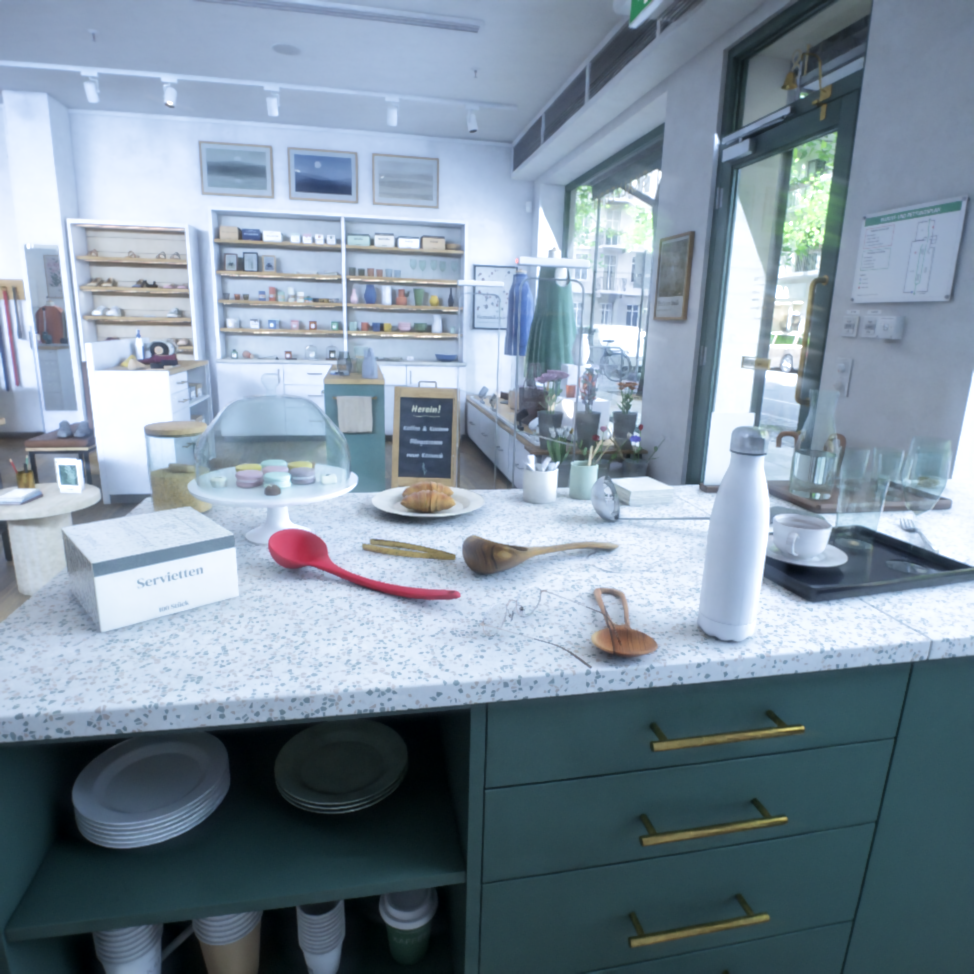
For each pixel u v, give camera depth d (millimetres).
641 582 972
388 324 6826
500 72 4929
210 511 1255
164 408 4337
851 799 882
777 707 813
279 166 6480
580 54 4548
